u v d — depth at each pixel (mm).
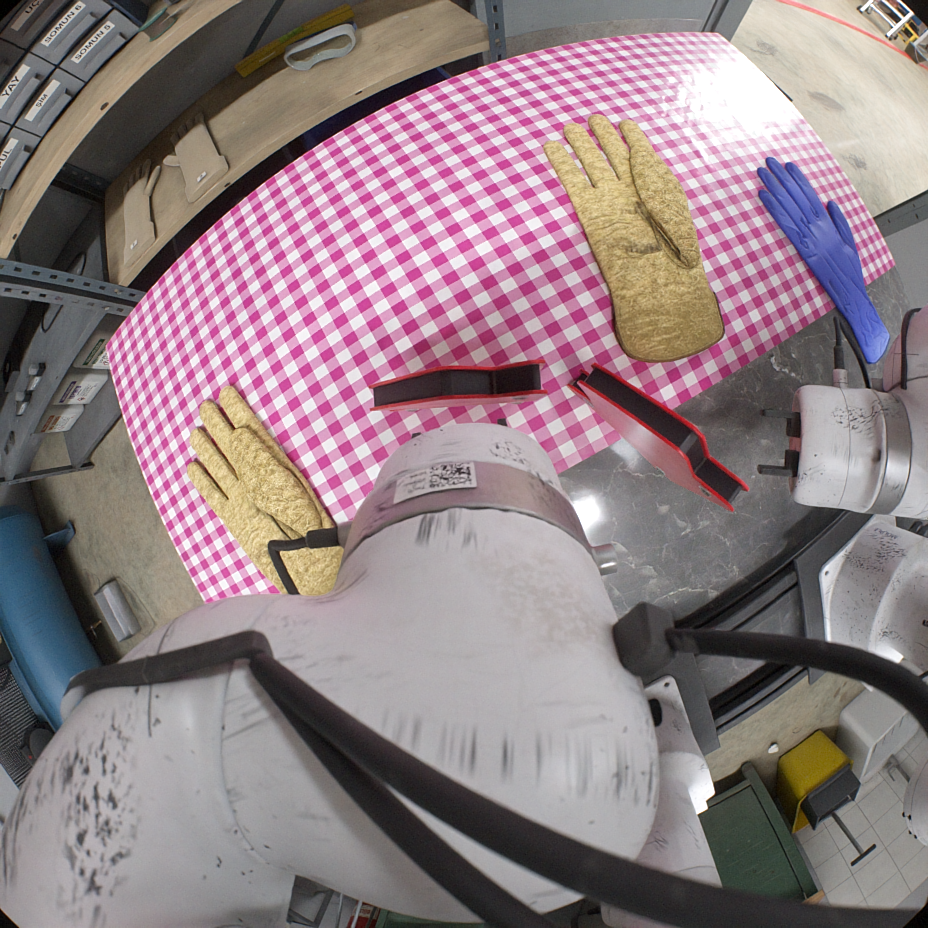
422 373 211
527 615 67
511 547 83
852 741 839
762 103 225
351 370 318
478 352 305
